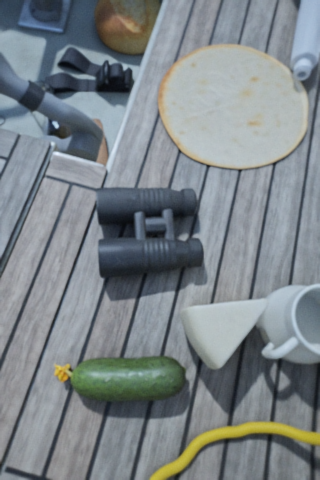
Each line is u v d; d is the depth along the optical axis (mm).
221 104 570
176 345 450
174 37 616
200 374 440
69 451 410
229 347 368
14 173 524
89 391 394
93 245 490
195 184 525
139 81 594
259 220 509
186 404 429
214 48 607
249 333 457
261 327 447
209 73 589
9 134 545
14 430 423
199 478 405
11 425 417
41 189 516
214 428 421
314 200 521
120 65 1034
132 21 1058
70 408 424
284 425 404
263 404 431
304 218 511
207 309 381
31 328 453
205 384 436
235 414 427
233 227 504
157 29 632
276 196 522
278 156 541
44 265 480
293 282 480
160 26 624
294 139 551
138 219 460
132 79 1104
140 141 547
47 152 542
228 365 444
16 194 513
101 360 414
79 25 1170
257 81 586
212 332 372
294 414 428
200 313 379
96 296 467
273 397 435
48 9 1138
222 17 634
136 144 545
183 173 531
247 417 426
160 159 538
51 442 413
